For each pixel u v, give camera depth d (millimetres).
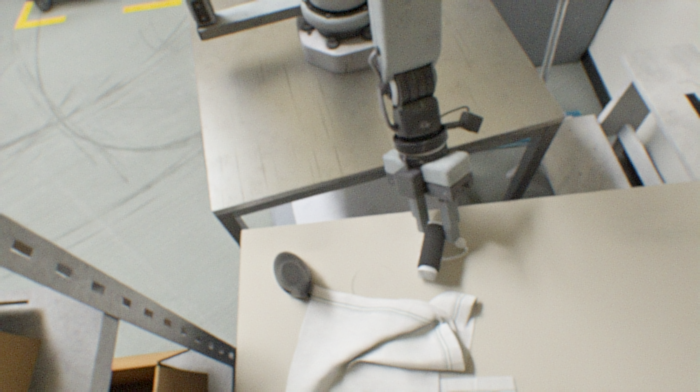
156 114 1822
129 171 1696
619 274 603
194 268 1476
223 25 739
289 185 678
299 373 578
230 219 702
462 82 742
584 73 1709
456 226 604
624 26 1444
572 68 1726
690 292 583
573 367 554
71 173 1719
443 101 726
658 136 1339
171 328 559
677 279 592
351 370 572
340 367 574
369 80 764
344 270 645
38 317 432
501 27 794
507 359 566
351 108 738
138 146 1750
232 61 819
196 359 792
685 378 535
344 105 742
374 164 681
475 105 716
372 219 680
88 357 408
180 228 1554
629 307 582
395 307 585
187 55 1974
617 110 1246
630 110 1254
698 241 614
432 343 570
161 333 532
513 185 894
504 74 741
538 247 633
